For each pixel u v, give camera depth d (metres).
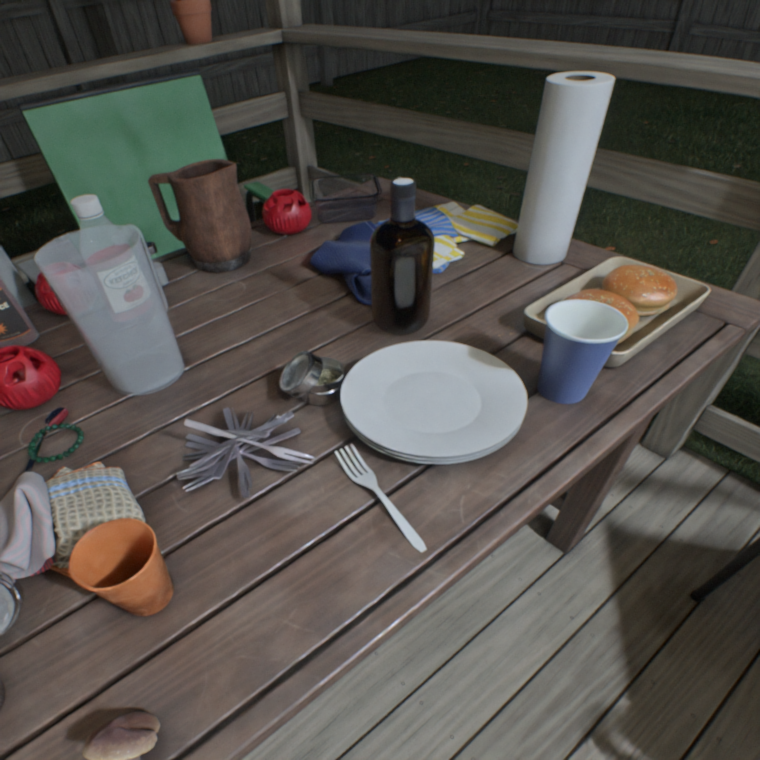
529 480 0.556
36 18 3.711
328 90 5.190
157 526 0.548
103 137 1.339
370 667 1.129
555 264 0.878
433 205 1.093
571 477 0.553
